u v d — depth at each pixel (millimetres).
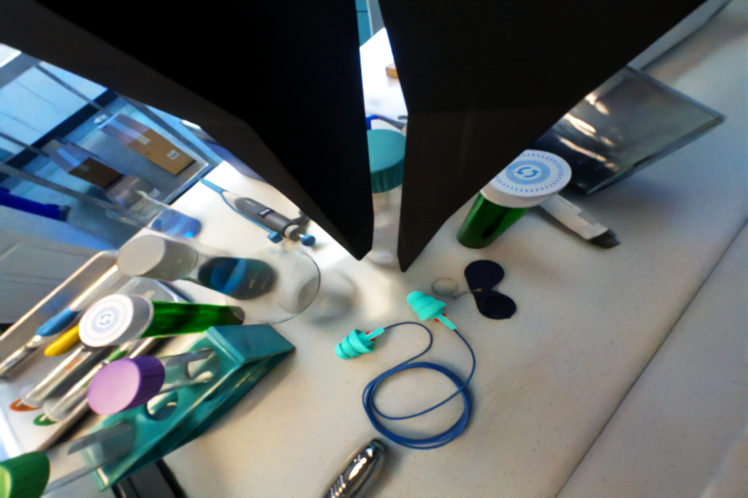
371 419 176
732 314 143
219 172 333
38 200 2046
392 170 95
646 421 139
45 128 2252
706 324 151
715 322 148
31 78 2028
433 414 178
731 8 263
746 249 166
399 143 96
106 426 154
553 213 201
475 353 188
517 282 201
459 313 201
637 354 168
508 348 185
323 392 199
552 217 216
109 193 1447
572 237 206
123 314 142
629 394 158
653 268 185
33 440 235
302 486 178
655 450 125
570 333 180
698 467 108
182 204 323
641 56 223
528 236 214
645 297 179
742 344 128
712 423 115
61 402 224
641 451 130
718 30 255
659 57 258
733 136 211
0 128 2077
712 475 103
